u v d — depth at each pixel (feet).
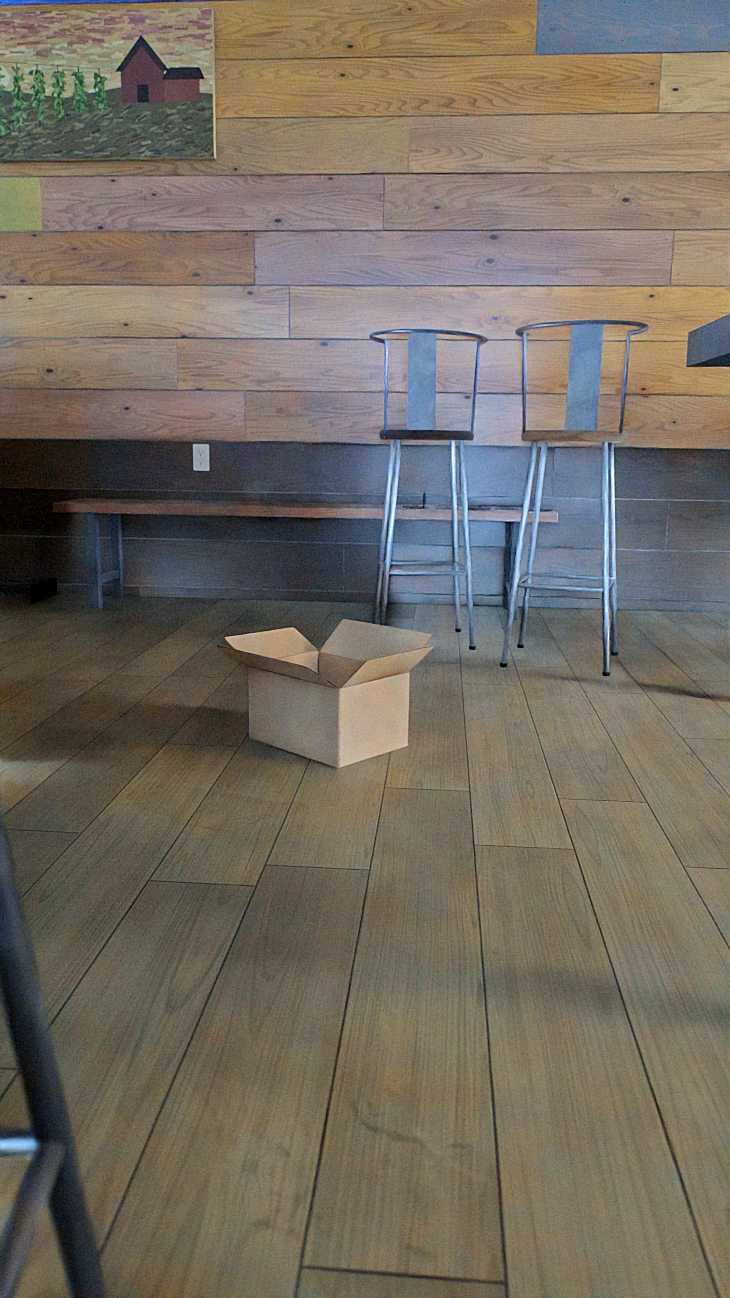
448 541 14.163
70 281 13.844
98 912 4.867
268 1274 2.764
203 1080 3.599
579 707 8.827
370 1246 2.865
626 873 5.400
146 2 13.028
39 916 4.817
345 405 13.884
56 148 13.367
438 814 6.222
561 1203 3.039
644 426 13.601
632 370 13.456
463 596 14.309
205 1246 2.857
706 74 12.625
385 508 11.790
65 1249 2.081
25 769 6.956
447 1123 3.389
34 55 13.142
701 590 14.003
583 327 10.649
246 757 7.292
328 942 4.607
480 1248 2.864
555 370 13.541
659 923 4.838
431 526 14.138
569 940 4.658
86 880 5.218
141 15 12.928
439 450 13.901
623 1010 4.085
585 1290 2.726
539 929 4.760
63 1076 3.610
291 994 4.168
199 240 13.581
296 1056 3.747
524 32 12.699
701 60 12.596
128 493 14.411
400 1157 3.225
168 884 5.185
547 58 12.738
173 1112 3.425
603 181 12.989
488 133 12.984
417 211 13.261
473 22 12.724
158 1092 3.529
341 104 13.061
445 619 13.181
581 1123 3.399
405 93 12.967
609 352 13.432
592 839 5.861
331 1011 4.048
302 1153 3.236
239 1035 3.875
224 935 4.658
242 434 14.091
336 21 12.858
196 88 13.059
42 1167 1.920
